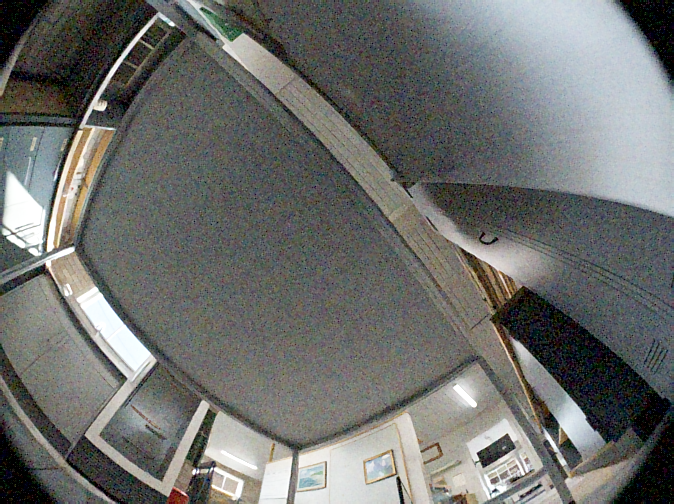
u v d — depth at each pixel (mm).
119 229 739
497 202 570
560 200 307
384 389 951
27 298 548
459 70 157
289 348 878
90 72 485
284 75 1956
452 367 924
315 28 277
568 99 78
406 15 137
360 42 239
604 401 217
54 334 661
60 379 550
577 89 64
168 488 644
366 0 148
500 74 120
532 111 120
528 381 863
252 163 686
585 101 64
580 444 298
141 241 755
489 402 3700
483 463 2831
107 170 663
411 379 936
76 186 1217
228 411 1008
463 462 3022
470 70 145
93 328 1333
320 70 452
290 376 924
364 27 200
